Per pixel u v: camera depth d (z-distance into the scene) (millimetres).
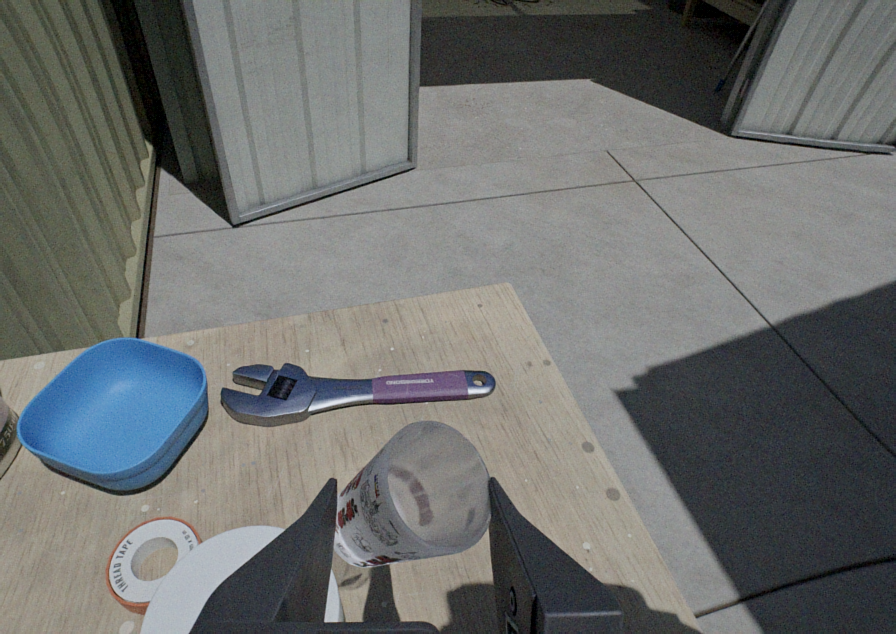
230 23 1594
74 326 1148
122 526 360
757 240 2093
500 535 192
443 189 2218
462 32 3433
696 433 1471
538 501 390
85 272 1271
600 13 3856
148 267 1818
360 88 1968
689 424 1491
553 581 156
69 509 366
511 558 176
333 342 482
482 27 3515
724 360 1659
